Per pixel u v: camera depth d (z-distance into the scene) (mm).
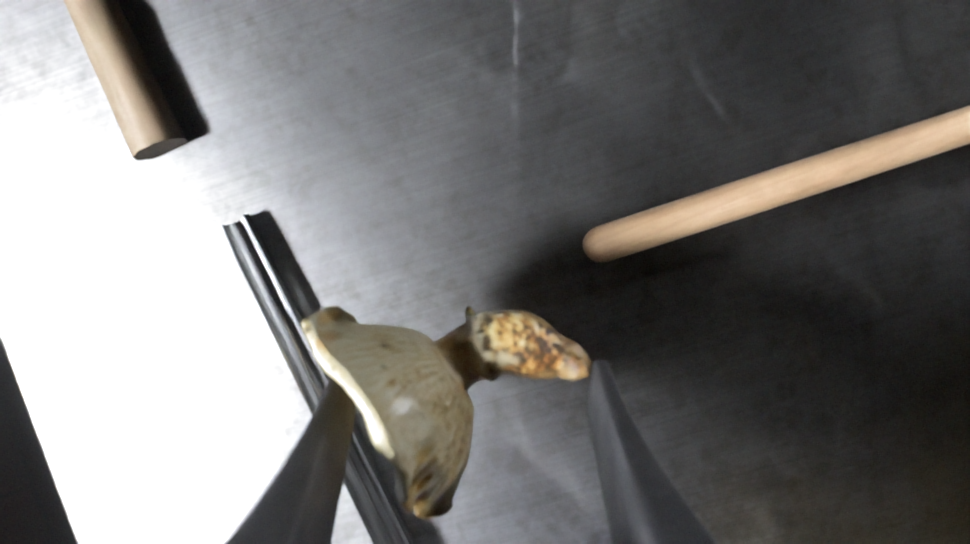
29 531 1225
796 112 217
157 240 237
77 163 236
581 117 222
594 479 234
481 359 154
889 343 222
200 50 229
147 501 248
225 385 241
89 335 243
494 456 236
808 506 230
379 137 228
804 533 231
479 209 228
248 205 234
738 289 224
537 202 226
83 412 246
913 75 213
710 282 225
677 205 213
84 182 237
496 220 228
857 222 219
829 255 221
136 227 237
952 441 224
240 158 232
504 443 235
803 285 222
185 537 248
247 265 231
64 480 249
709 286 225
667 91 219
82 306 242
